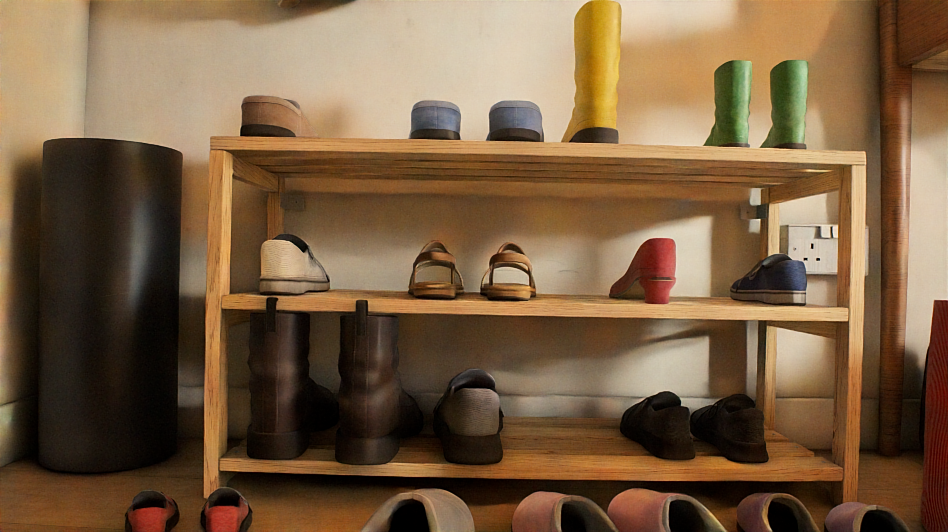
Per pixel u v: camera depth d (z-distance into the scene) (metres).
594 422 1.114
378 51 1.170
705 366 1.169
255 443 0.850
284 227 1.168
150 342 0.989
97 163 0.942
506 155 0.869
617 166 0.943
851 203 0.865
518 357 1.168
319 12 1.170
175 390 1.052
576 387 1.168
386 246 1.169
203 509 0.773
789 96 0.918
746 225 1.170
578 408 1.156
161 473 0.959
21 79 0.994
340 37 1.170
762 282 0.956
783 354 1.169
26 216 1.018
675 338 1.169
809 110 1.170
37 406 1.034
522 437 1.018
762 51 1.170
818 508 0.868
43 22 1.041
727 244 1.169
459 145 0.864
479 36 1.170
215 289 0.863
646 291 0.884
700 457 0.912
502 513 0.842
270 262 0.880
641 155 0.864
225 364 0.885
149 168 0.984
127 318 0.962
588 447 0.957
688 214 1.169
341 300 0.863
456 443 0.862
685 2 1.171
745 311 0.864
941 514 0.759
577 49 0.925
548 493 0.782
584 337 1.169
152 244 0.990
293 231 1.168
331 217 1.169
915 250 1.170
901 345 1.116
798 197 1.024
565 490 0.935
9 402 0.984
